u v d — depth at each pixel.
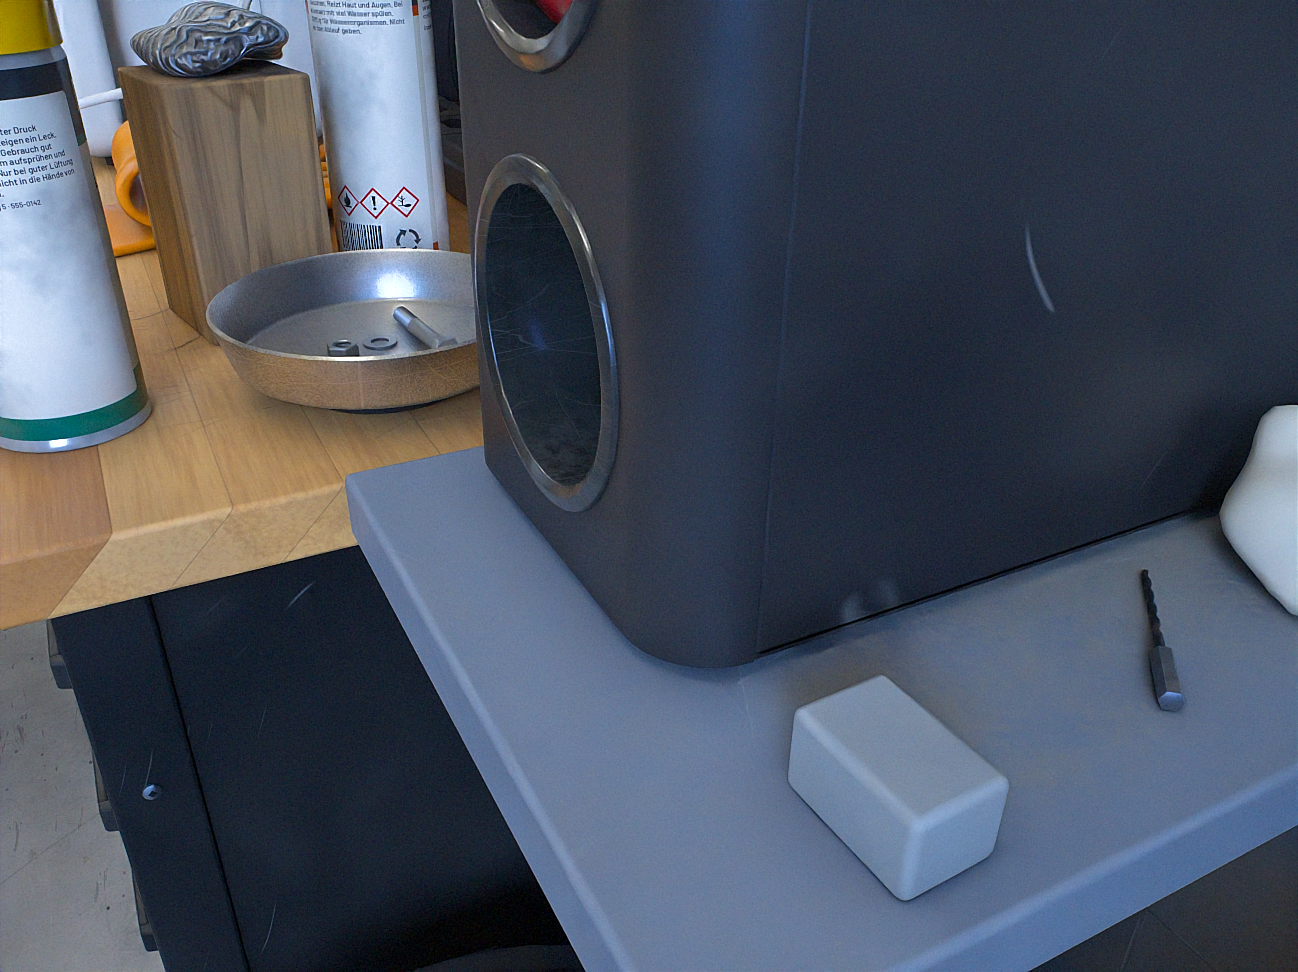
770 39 0.224
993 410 0.309
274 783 0.590
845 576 0.311
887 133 0.247
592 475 0.305
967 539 0.330
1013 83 0.258
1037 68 0.259
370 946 0.683
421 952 0.708
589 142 0.264
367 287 0.558
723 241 0.244
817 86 0.233
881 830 0.241
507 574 0.356
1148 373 0.335
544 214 0.348
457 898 0.701
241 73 0.517
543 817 0.265
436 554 0.365
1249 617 0.342
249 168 0.521
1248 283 0.339
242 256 0.535
